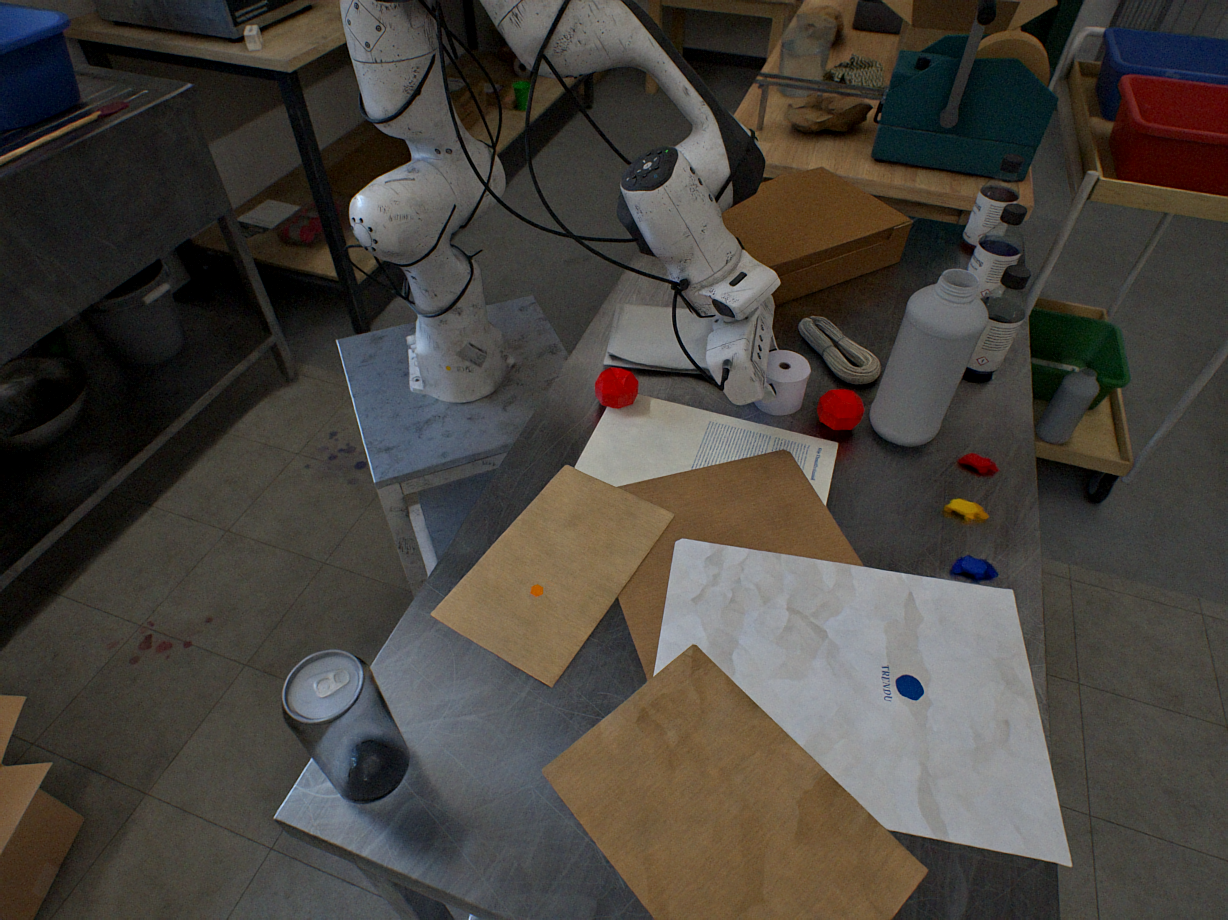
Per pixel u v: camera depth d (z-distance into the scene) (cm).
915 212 150.5
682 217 78.0
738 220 116.2
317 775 63.9
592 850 60.1
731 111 390.1
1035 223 312.0
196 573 185.0
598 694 69.3
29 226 146.2
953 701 69.1
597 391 95.1
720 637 73.4
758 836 60.8
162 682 164.9
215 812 146.2
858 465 90.2
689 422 95.0
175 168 173.7
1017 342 107.6
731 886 58.3
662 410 96.5
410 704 68.4
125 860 140.0
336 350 247.2
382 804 62.3
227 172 266.2
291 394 231.7
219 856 140.7
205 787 149.4
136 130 161.6
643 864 59.3
